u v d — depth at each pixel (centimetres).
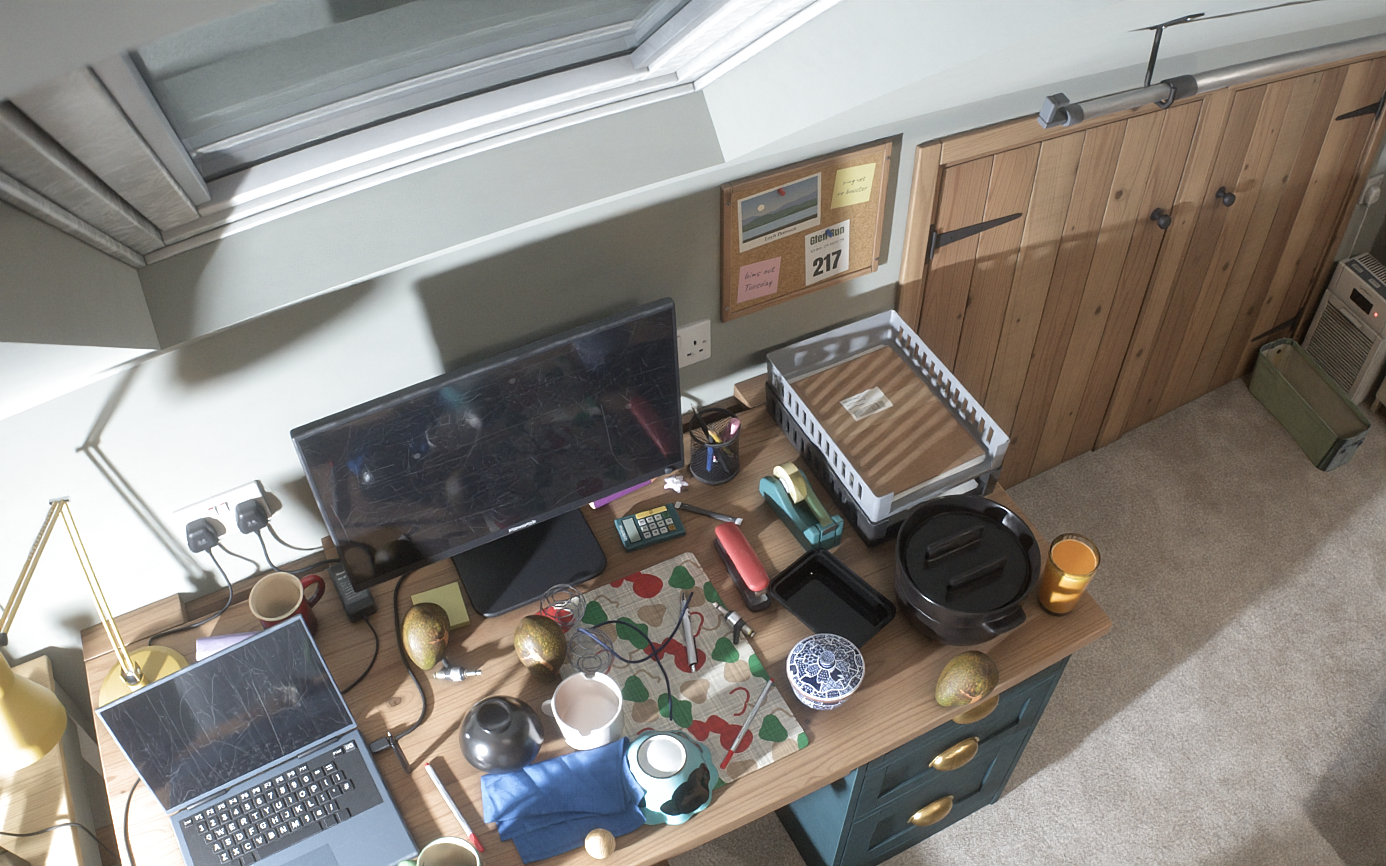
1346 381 290.1
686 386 193.3
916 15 97.3
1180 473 280.3
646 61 130.1
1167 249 235.9
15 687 107.1
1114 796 220.7
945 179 187.0
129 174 85.3
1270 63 113.8
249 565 172.5
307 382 154.0
